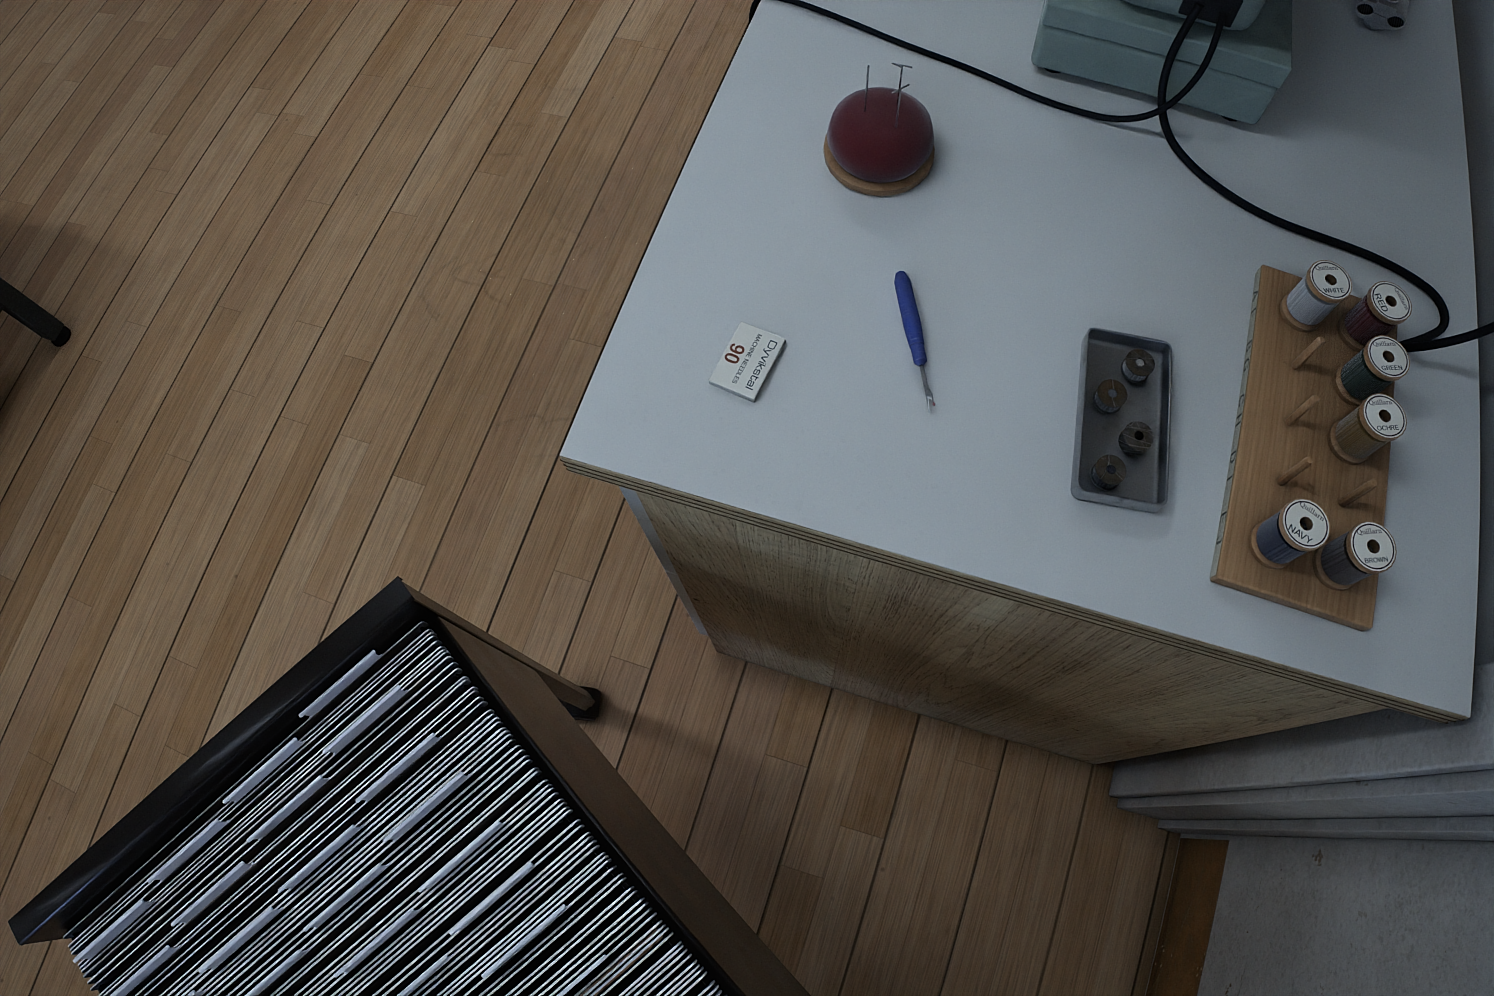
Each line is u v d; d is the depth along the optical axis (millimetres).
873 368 601
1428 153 648
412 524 1382
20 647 1341
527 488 1392
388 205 1606
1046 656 718
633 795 851
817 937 1148
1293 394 566
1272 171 646
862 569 648
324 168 1651
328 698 624
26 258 1636
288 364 1498
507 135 1647
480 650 721
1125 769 1152
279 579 1361
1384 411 514
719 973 572
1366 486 508
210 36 1827
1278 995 788
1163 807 1029
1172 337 598
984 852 1174
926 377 596
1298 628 524
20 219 1677
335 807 604
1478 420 566
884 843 1186
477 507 1386
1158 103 639
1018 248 629
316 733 623
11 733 1289
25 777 1263
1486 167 653
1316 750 689
